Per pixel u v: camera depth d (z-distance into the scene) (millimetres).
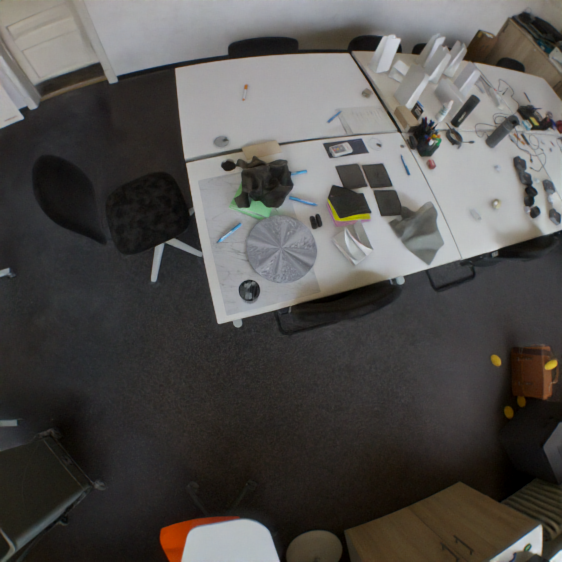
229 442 1601
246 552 879
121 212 1441
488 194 1361
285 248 1170
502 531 911
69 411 1562
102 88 2339
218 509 1472
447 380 1780
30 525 782
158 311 1793
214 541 886
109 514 1390
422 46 1647
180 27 2037
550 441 1267
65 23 1689
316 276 1162
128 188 1483
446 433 1675
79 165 2067
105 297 1791
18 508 801
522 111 1574
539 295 2019
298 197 1258
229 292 1119
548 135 1612
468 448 1647
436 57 1439
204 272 1885
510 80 1746
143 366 1690
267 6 2013
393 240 1232
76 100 2286
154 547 1353
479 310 1939
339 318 1029
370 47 1643
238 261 1157
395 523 1337
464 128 1475
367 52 1614
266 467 1570
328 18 2215
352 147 1364
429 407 1723
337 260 1187
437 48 1408
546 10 1810
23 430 1481
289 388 1716
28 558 1175
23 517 785
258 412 1664
